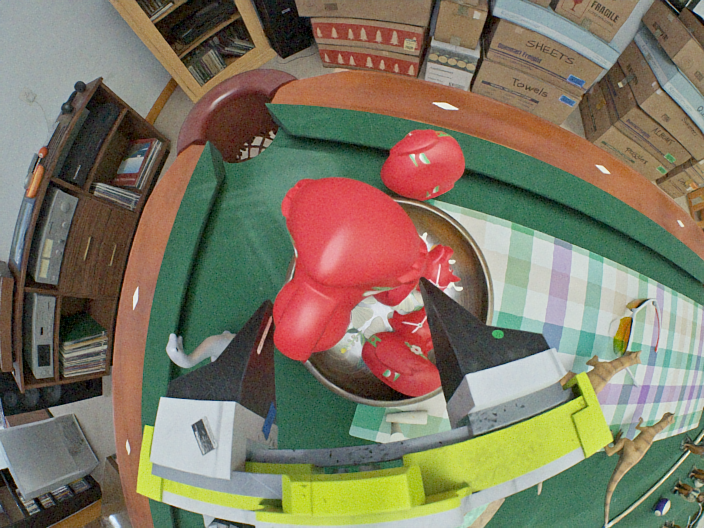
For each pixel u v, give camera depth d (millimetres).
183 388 82
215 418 71
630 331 248
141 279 297
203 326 323
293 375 307
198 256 339
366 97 315
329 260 80
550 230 314
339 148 349
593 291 295
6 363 326
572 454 55
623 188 275
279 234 335
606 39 492
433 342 116
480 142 294
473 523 207
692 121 421
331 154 348
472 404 70
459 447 68
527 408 71
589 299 294
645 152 847
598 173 281
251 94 347
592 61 637
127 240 1095
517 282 306
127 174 1087
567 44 637
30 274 590
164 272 295
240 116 390
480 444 67
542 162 286
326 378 250
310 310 108
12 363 363
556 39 645
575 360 283
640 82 564
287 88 327
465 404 77
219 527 180
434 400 292
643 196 270
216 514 54
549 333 293
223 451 63
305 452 76
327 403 300
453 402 91
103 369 992
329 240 80
